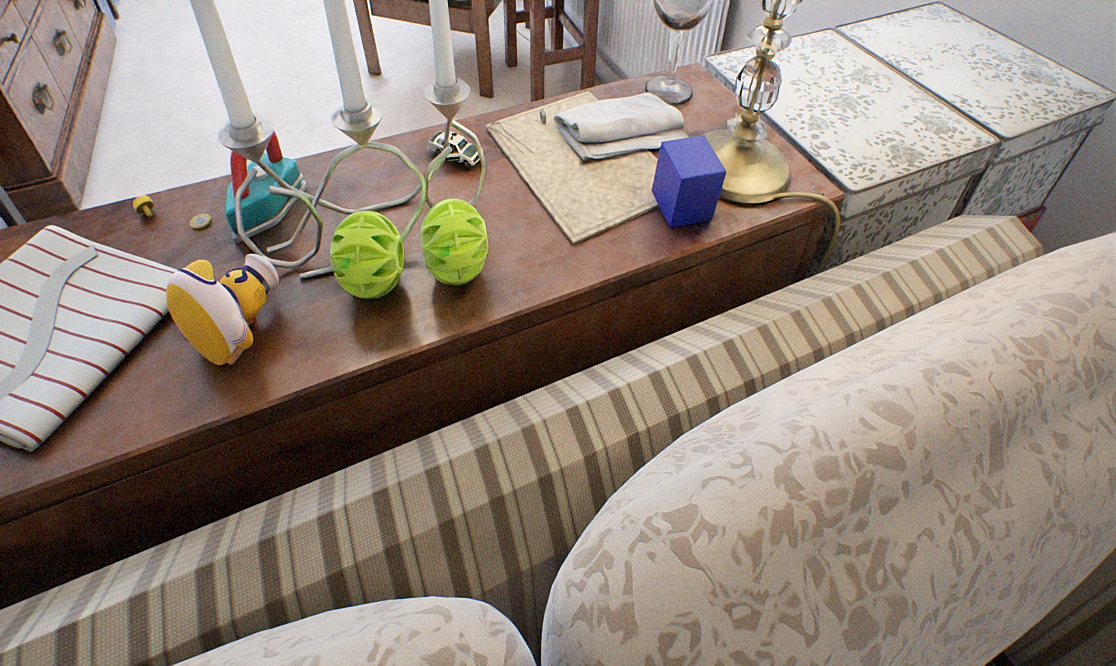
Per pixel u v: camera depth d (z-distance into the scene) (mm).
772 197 698
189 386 514
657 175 678
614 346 685
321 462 578
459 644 293
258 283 537
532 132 780
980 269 647
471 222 571
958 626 354
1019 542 357
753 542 313
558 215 670
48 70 2024
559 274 615
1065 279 438
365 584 431
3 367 509
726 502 324
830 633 319
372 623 300
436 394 595
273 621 411
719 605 303
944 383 368
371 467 497
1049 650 634
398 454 507
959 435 354
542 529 477
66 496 468
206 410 499
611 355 693
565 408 511
